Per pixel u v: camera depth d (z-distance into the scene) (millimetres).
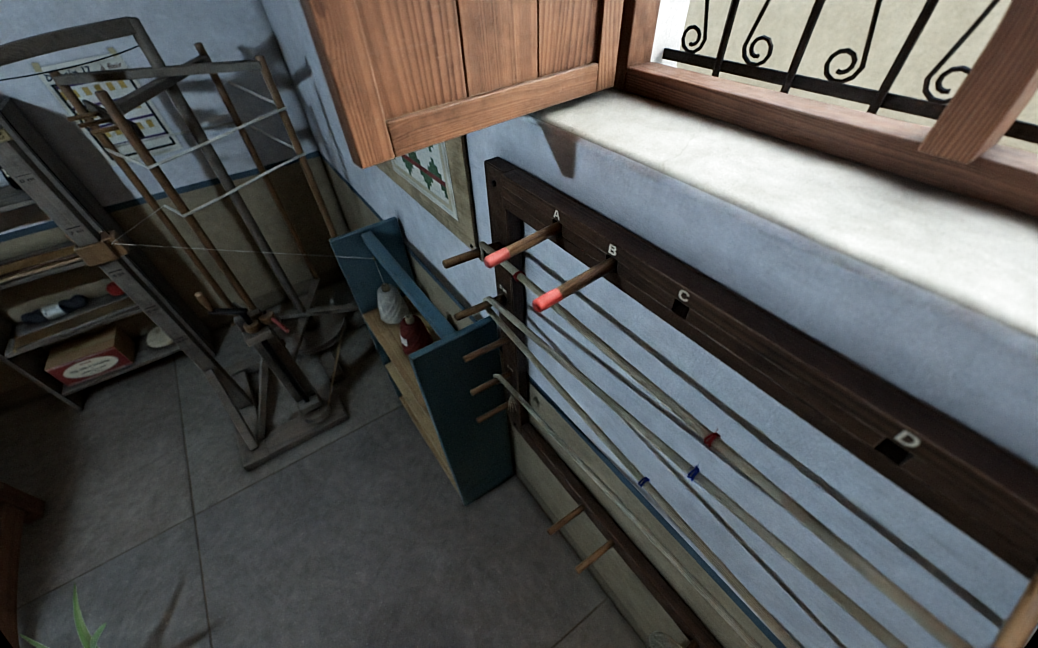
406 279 1316
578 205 633
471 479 1699
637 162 525
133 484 1958
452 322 1635
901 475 370
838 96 588
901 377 374
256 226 1996
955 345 330
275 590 1621
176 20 1803
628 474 944
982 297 319
